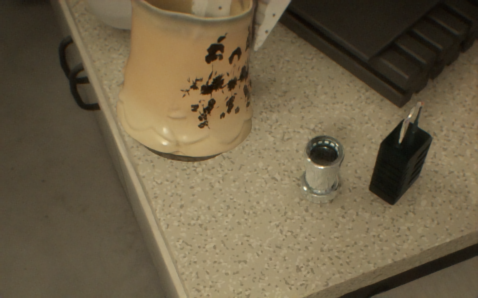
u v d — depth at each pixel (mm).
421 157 552
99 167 1655
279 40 661
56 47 1824
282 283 544
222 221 568
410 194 585
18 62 1798
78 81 1185
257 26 400
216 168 592
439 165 599
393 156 528
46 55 1811
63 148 1677
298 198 580
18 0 1899
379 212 576
